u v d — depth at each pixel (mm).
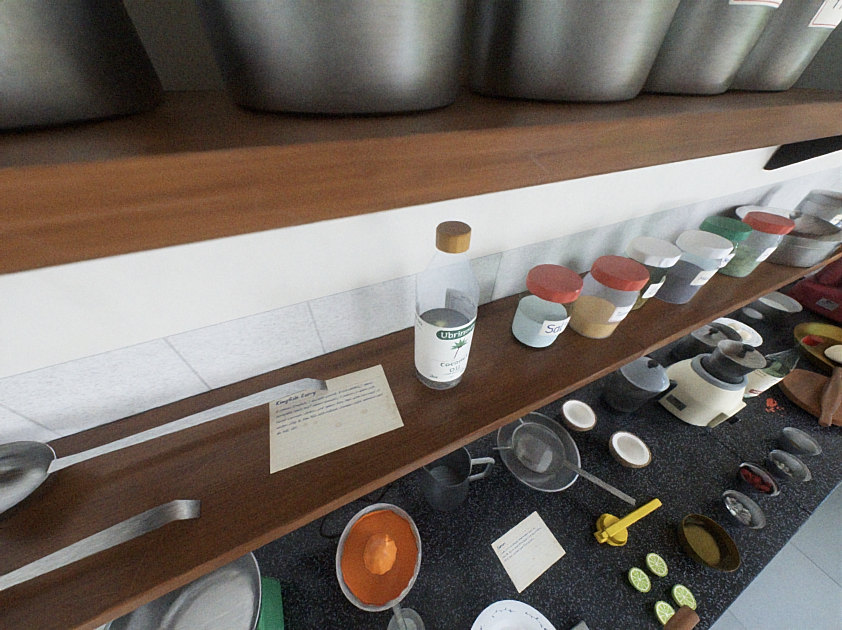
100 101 101
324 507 278
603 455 851
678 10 198
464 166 112
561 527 719
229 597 497
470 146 108
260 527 264
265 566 655
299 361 406
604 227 520
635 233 582
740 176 620
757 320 1260
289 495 283
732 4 187
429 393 371
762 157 608
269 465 303
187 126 103
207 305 299
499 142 112
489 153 113
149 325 286
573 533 710
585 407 911
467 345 328
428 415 348
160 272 261
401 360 410
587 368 405
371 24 102
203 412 321
